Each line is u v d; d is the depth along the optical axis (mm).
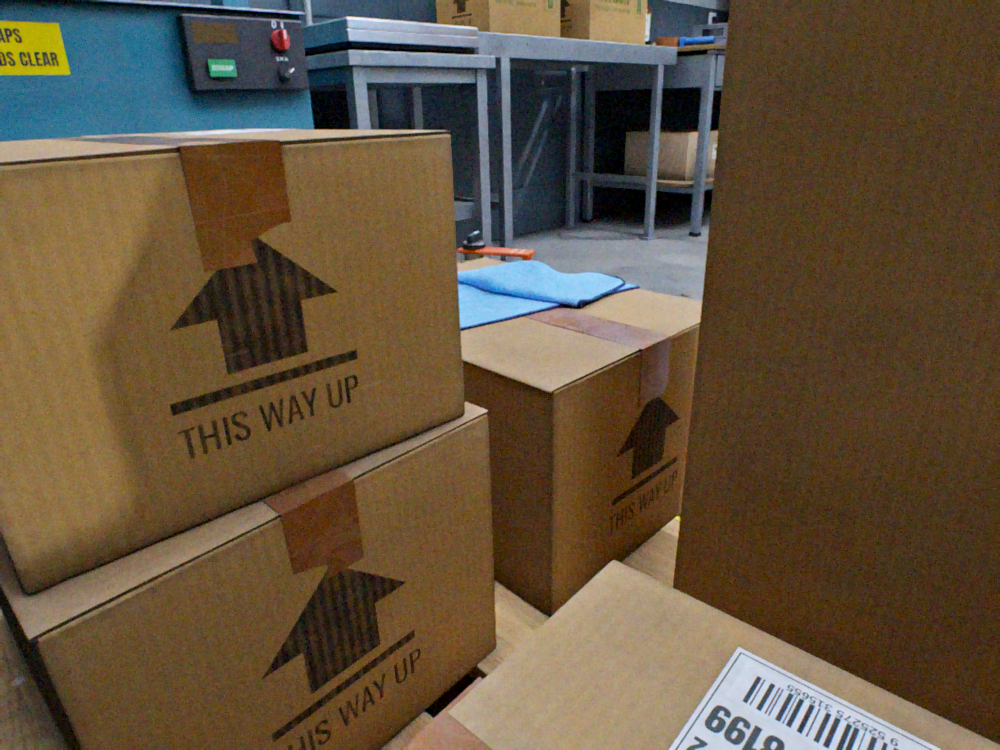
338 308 377
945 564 375
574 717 282
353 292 381
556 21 2319
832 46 337
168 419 328
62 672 293
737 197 397
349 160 357
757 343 417
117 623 307
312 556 387
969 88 302
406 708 495
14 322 271
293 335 362
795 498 430
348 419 405
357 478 403
